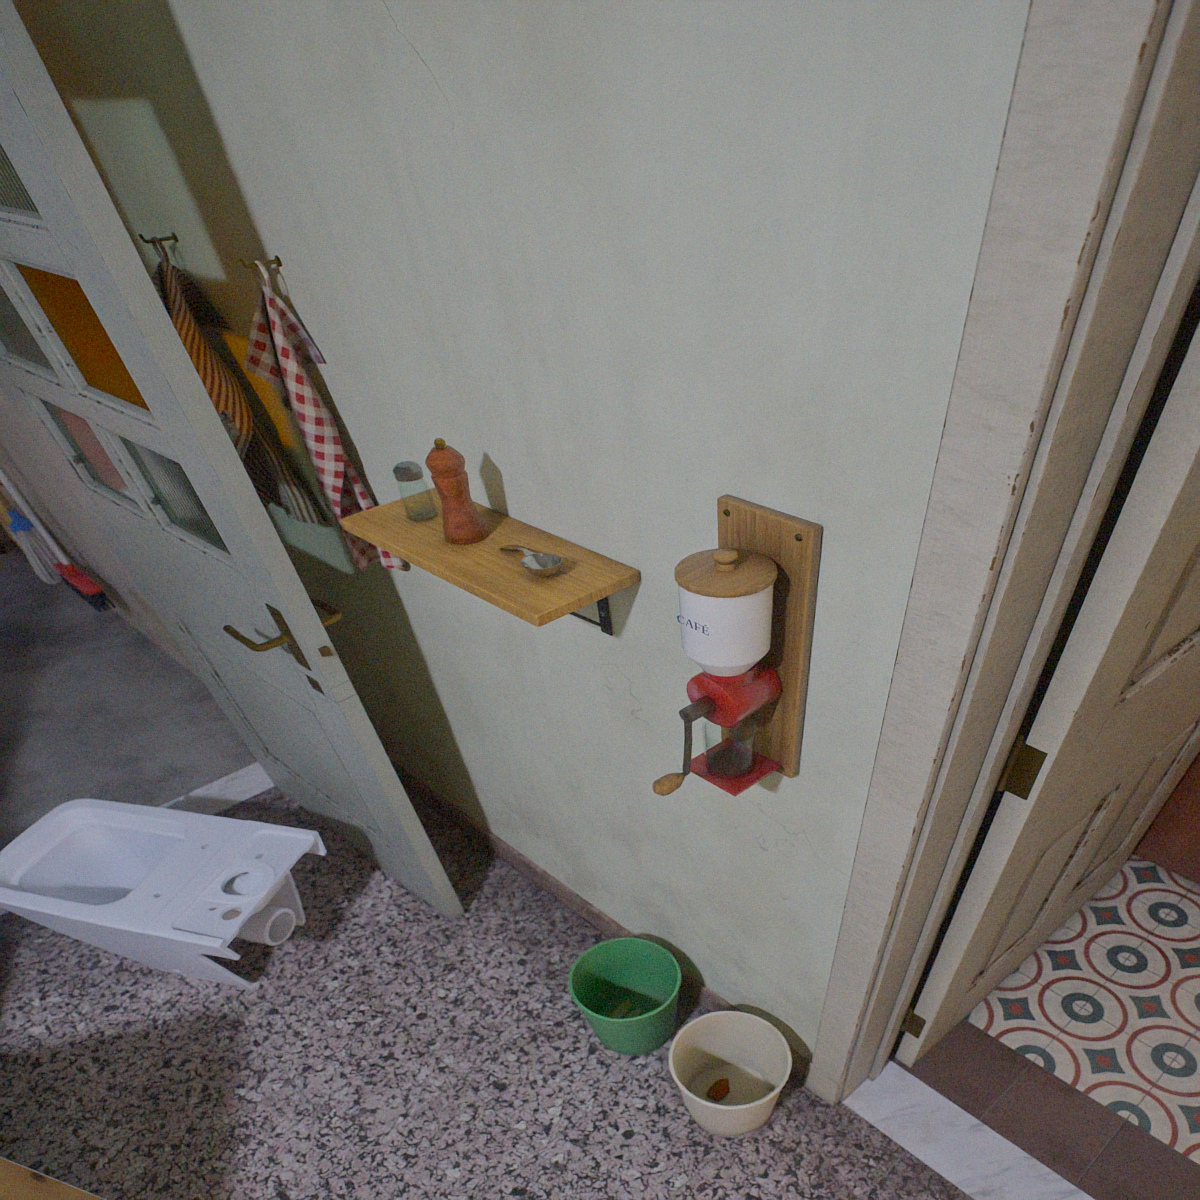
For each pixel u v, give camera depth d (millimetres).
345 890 2268
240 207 1152
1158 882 2184
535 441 1038
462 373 1051
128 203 1370
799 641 915
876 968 1282
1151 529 763
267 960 2108
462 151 820
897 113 549
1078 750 1061
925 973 2008
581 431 967
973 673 803
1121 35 441
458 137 813
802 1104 1781
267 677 1793
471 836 2399
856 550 804
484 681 1640
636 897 1837
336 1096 1834
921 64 523
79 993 2057
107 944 1929
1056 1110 1751
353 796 1978
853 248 624
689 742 985
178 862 1859
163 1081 1876
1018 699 891
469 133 800
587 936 2125
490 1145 1742
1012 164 509
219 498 1229
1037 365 572
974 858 1824
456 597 1482
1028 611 789
